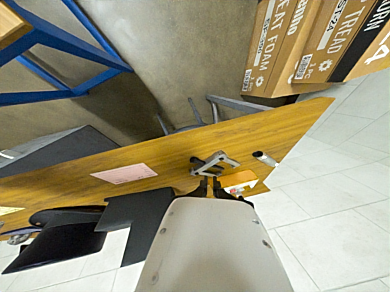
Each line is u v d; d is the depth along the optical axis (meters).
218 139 0.225
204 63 0.619
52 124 0.715
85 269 0.490
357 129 0.630
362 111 0.585
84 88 0.511
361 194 0.503
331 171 0.624
